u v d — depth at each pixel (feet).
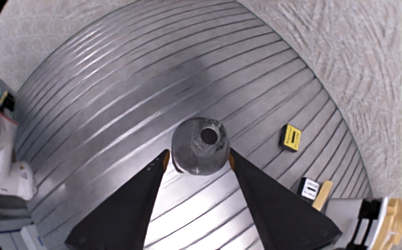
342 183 1.378
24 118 0.976
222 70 1.511
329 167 1.404
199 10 1.786
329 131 1.533
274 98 1.513
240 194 1.211
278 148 1.369
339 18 0.944
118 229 0.174
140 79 1.363
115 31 1.510
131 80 1.348
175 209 1.108
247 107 1.434
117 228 0.176
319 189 1.316
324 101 1.648
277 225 0.196
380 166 1.199
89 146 1.120
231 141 1.365
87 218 0.175
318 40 1.388
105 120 1.208
